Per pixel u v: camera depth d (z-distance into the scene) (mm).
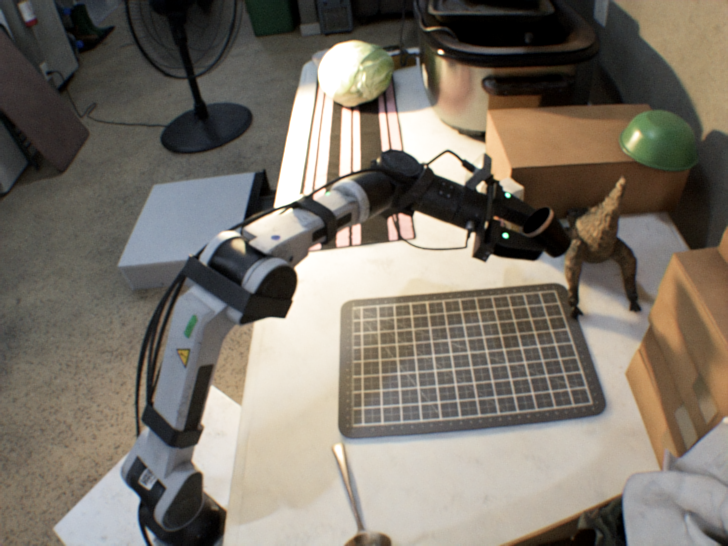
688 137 774
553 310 761
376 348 747
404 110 1241
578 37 1009
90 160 2774
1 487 1376
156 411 534
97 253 2155
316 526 574
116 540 636
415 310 790
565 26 1106
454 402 671
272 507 595
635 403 637
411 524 565
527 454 610
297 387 716
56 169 2764
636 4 995
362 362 732
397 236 915
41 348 1788
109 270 2064
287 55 3499
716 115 793
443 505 577
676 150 773
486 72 973
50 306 1947
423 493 591
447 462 616
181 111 3055
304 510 589
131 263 1872
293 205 589
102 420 1546
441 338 748
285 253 539
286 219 568
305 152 1145
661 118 801
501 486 585
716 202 834
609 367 682
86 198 2488
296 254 554
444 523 562
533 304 773
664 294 525
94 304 1929
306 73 1464
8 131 2579
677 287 496
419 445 636
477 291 804
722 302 445
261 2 3645
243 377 1625
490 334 743
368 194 620
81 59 4225
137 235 1990
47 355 1761
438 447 631
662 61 942
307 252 567
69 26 4549
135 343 1767
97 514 665
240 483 620
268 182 2259
